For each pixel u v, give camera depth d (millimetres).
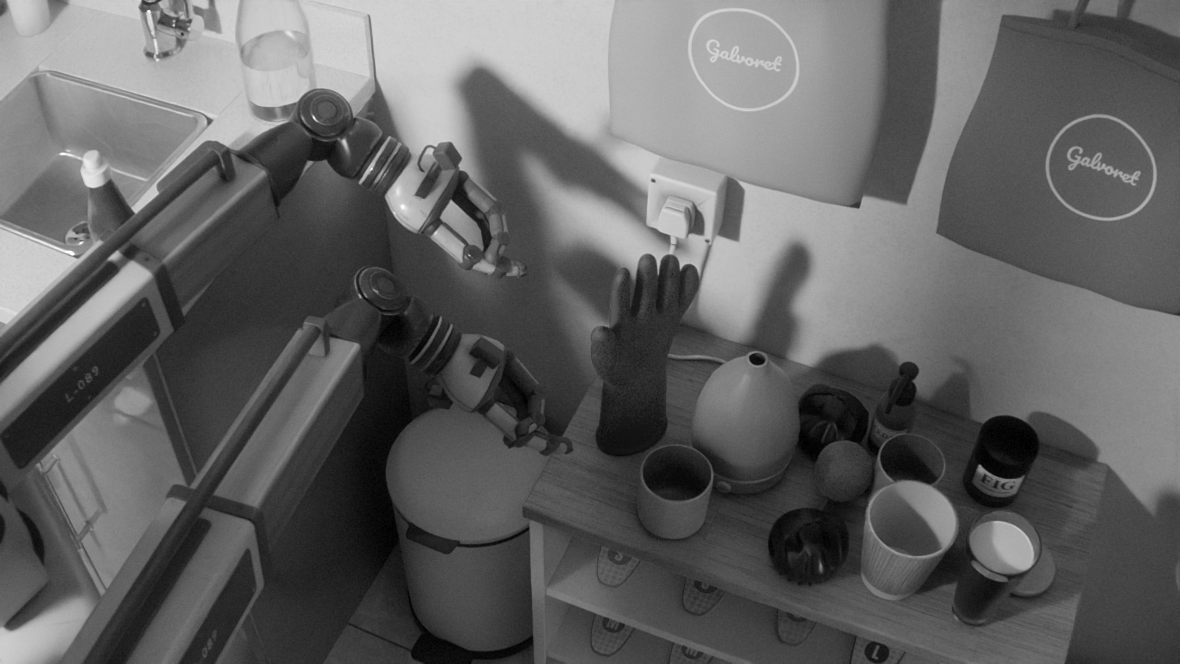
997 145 1191
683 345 1642
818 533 1390
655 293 1360
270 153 1245
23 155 1618
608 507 1473
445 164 1283
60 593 1109
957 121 1280
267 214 1251
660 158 1470
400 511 1790
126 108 1562
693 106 1312
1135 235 1181
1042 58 1106
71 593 1110
